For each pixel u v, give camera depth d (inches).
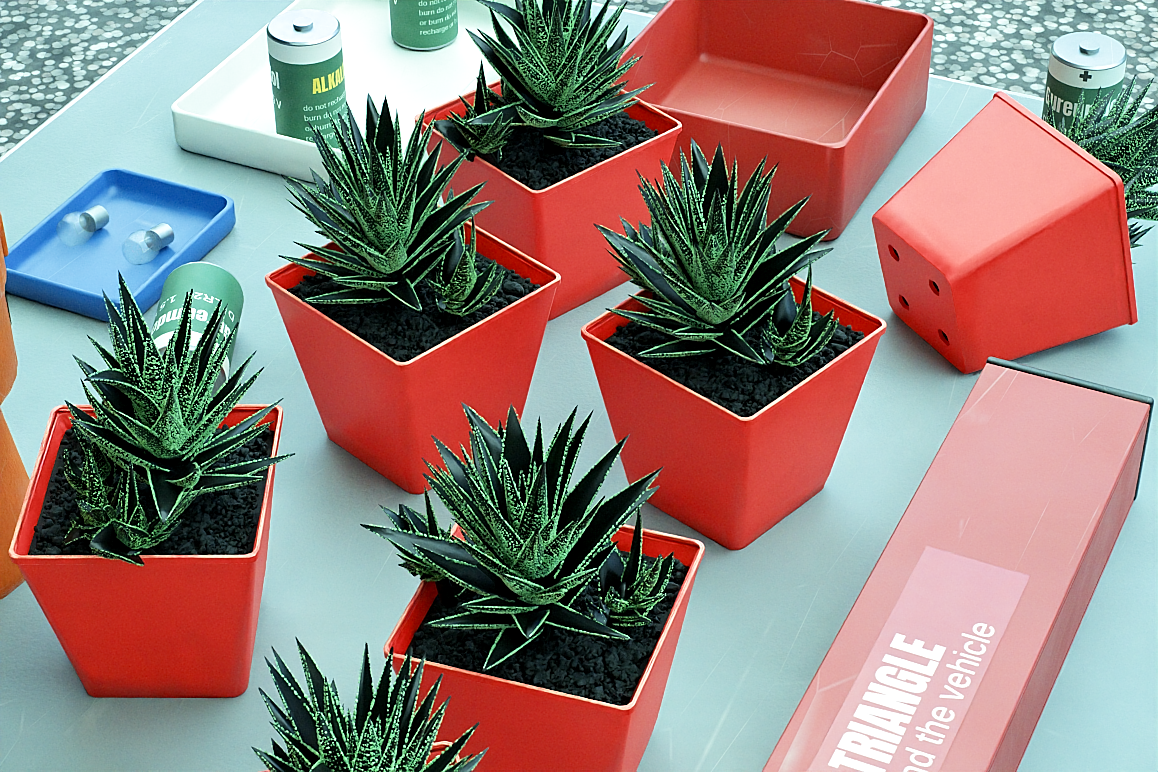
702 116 39.52
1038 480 31.88
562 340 37.75
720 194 31.84
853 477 34.90
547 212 36.27
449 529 28.43
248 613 30.02
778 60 44.18
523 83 36.35
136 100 44.03
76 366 37.30
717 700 31.18
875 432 35.76
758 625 32.34
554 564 27.32
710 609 32.61
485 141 36.26
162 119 43.46
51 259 39.55
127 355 28.59
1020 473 32.00
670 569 28.15
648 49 42.24
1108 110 40.59
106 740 30.69
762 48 44.18
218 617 30.01
